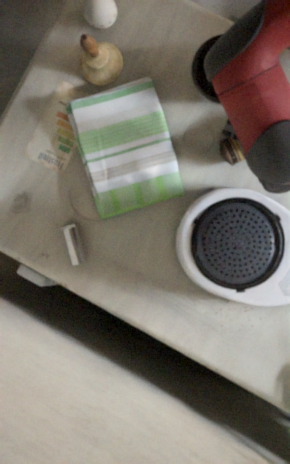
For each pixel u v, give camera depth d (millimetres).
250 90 769
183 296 1198
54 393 944
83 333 1414
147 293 1205
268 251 1054
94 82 1216
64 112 1227
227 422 1316
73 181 1223
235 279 1060
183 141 1204
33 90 1235
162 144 1191
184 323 1196
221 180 1195
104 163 1204
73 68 1228
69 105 1195
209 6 2073
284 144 770
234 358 1186
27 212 1231
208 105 1201
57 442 782
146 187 1192
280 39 755
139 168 1191
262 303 1058
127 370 1298
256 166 799
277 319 1180
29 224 1230
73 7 1230
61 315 1473
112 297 1211
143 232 1208
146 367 1411
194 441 1072
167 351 1726
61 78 1230
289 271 1057
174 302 1199
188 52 1207
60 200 1225
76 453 780
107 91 1193
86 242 1218
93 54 1135
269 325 1181
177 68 1208
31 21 2131
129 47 1218
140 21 1217
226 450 1119
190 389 1429
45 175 1229
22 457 697
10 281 1539
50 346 1179
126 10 1220
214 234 1061
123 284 1209
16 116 1237
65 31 1231
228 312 1189
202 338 1193
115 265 1212
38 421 813
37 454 723
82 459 773
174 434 1052
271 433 1432
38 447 741
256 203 1063
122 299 1209
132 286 1208
